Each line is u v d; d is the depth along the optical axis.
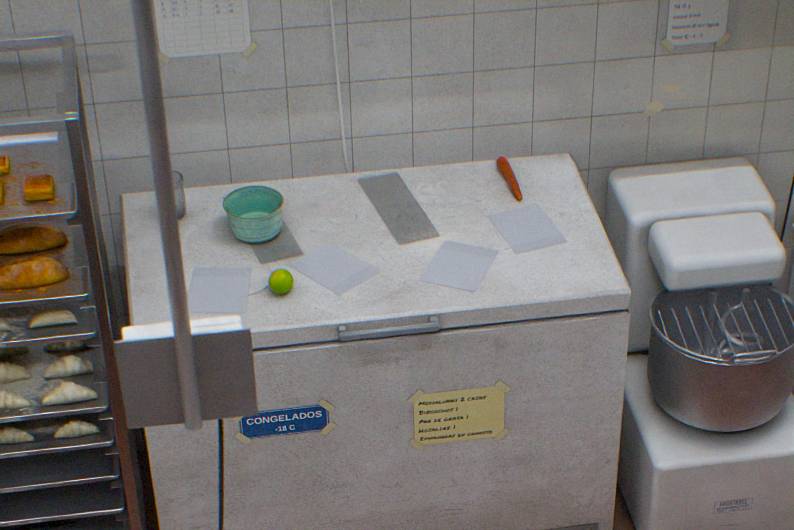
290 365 3.979
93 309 3.935
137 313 3.936
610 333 4.091
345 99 4.338
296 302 3.973
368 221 4.213
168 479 4.127
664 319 4.485
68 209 3.700
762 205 4.443
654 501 4.435
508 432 4.226
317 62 4.259
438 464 4.253
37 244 3.921
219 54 4.198
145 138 4.305
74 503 4.237
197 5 4.107
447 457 4.244
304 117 4.349
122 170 4.350
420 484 4.284
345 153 4.376
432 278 4.045
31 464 4.185
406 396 4.099
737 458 4.389
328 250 4.122
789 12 4.411
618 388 4.204
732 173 4.537
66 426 4.091
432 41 4.280
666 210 4.412
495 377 4.112
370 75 4.308
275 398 4.032
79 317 3.933
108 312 3.818
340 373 4.020
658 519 4.471
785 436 4.438
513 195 4.303
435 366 4.058
